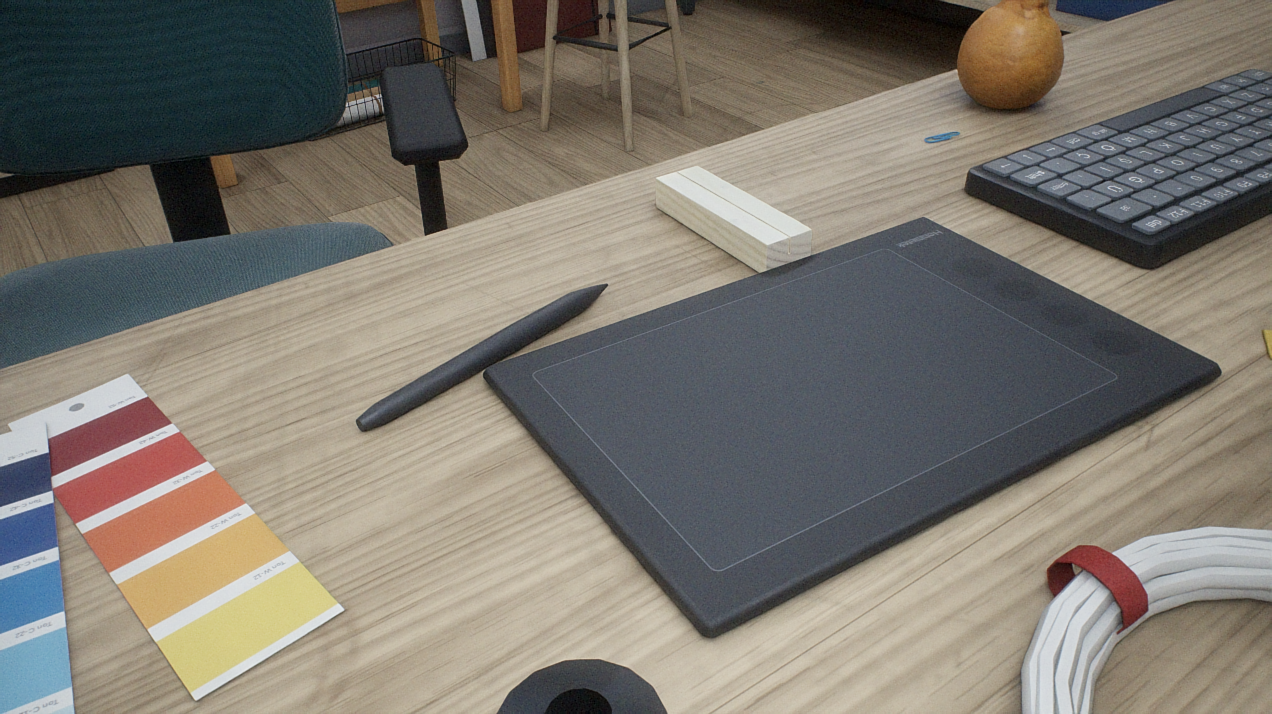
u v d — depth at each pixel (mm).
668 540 351
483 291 517
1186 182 557
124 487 396
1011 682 306
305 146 2693
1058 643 293
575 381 433
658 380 432
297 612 338
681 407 415
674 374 435
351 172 2534
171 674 320
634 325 470
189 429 428
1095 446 397
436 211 1076
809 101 2844
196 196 1248
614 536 365
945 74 772
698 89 2961
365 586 348
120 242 2249
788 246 515
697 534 353
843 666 313
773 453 388
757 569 338
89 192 2488
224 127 1167
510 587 346
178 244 1185
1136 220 525
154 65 1116
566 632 328
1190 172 567
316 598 343
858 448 389
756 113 2779
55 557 363
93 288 1092
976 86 690
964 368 431
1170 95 717
